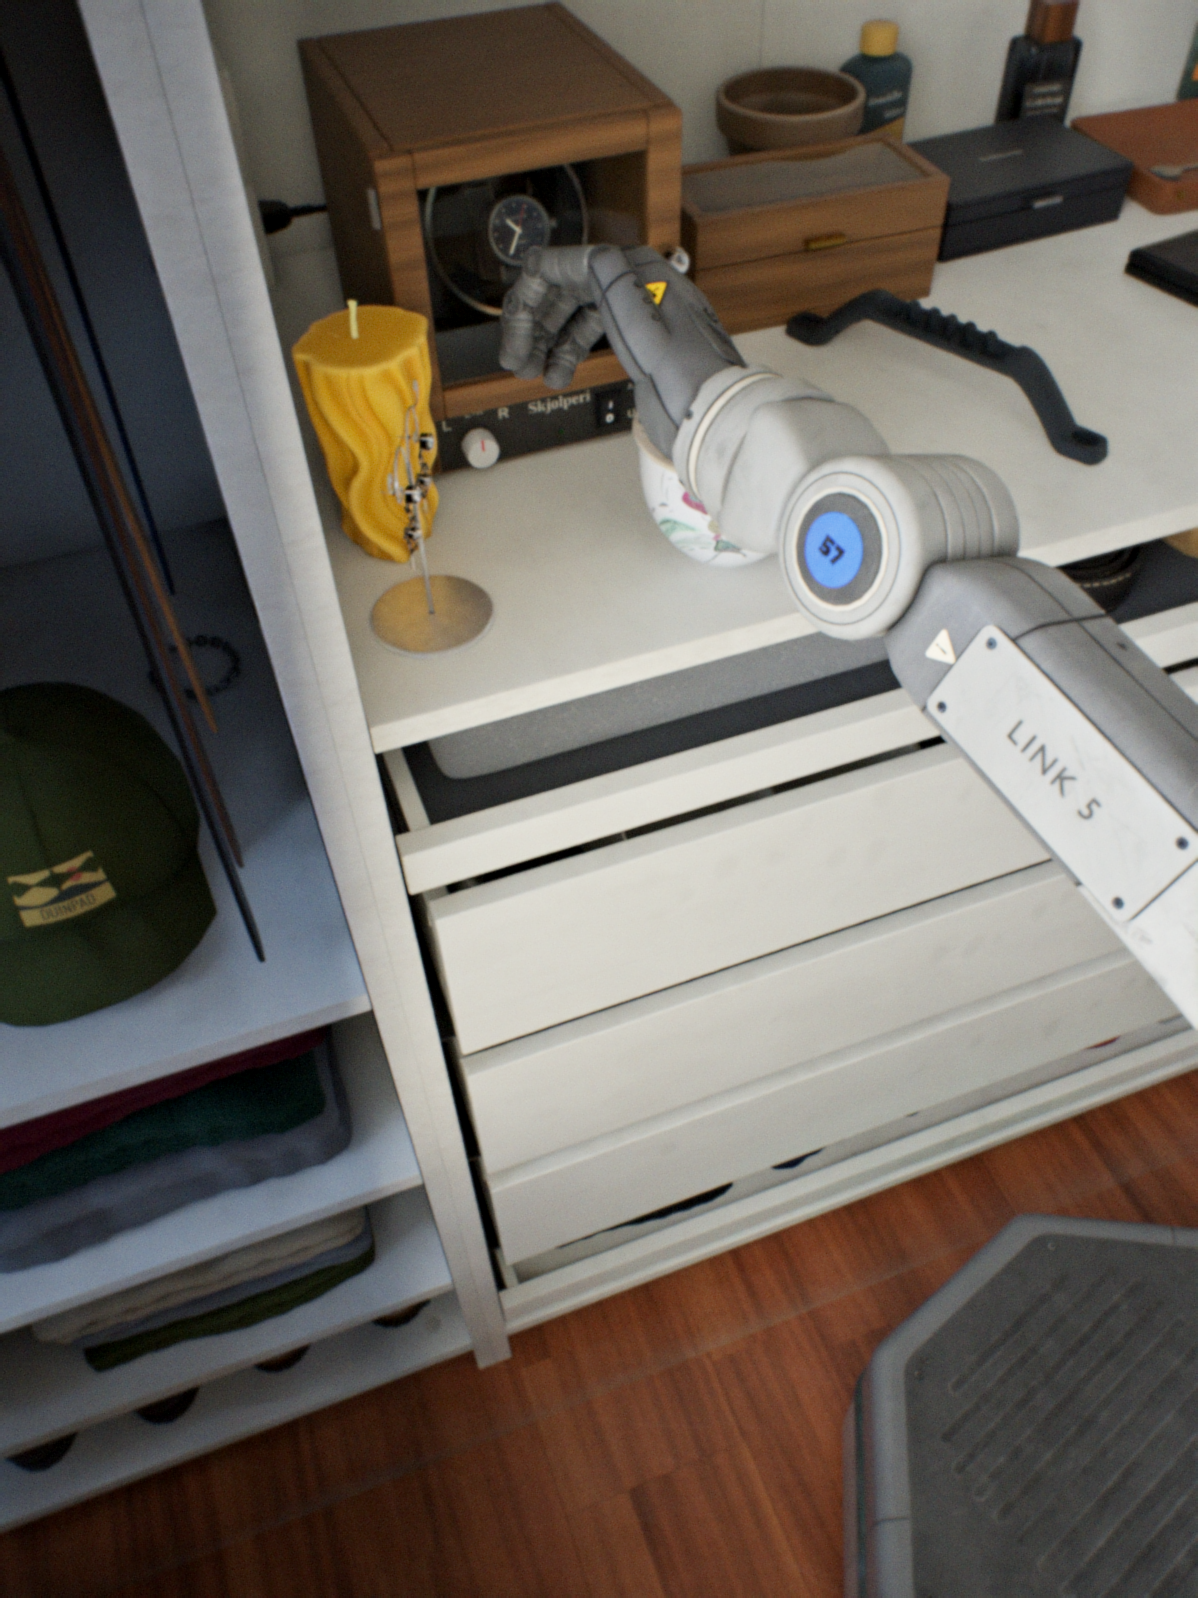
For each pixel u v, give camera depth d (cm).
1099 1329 109.8
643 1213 120.3
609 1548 121.4
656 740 80.0
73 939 80.4
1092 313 91.2
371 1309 114.1
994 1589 97.1
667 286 53.1
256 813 90.6
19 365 99.8
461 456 78.2
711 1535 121.9
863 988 103.8
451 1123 94.4
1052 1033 125.2
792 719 81.0
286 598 56.4
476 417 76.7
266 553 54.4
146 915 82.3
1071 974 118.7
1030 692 40.3
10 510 107.9
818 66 105.9
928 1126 138.3
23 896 78.6
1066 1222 116.7
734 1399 130.2
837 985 101.8
